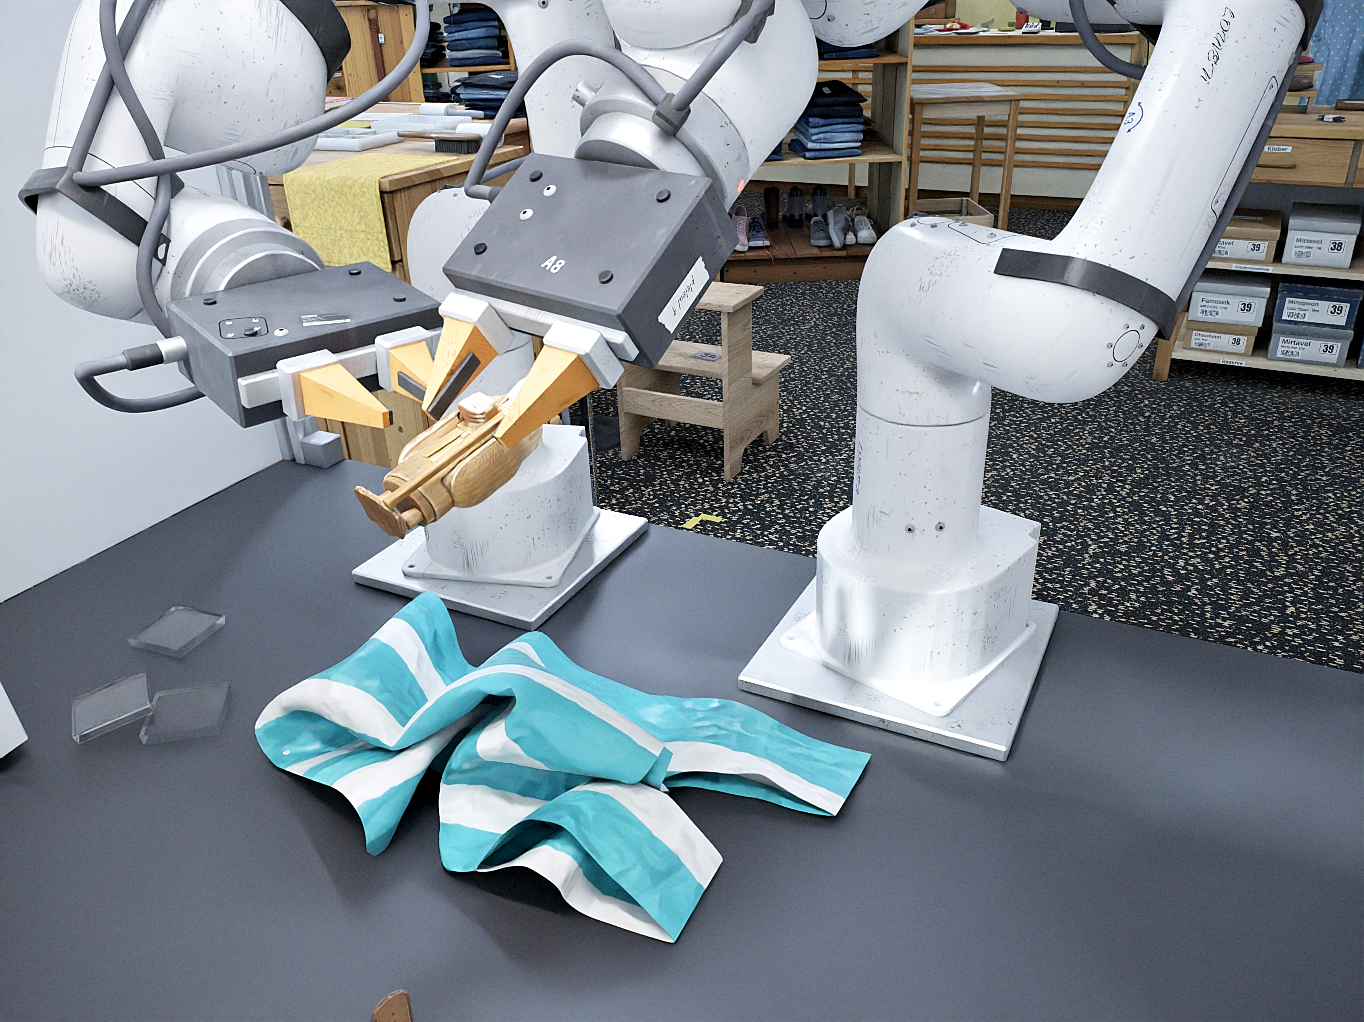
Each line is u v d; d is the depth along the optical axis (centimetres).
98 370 46.2
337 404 44.7
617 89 44.0
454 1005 48.7
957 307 54.2
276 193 225.7
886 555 65.2
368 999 49.1
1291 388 333.3
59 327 83.1
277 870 56.6
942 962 49.8
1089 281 48.7
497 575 80.5
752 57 44.3
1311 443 295.6
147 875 56.6
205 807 61.2
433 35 535.4
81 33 49.6
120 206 49.4
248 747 65.9
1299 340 322.4
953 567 64.9
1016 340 51.5
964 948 50.5
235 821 60.1
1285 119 309.8
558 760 54.9
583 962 50.6
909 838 57.0
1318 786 59.3
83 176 47.9
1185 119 47.2
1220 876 53.8
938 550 64.3
